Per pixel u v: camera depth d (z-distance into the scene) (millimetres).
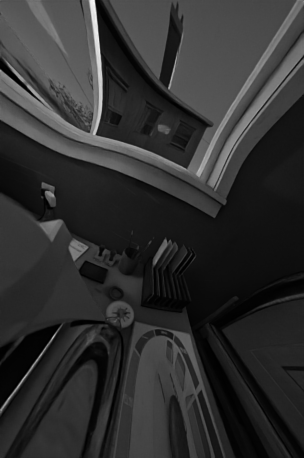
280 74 308
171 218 453
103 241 500
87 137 308
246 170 361
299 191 390
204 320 547
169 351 209
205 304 710
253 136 306
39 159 357
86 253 421
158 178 384
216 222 455
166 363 192
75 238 462
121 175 394
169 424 163
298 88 283
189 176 364
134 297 341
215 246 501
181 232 476
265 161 347
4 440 141
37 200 424
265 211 425
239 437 443
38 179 387
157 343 211
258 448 672
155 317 293
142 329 232
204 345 849
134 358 180
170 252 439
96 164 375
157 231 476
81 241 467
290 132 322
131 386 163
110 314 218
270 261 547
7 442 140
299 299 343
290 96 285
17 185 399
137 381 166
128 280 400
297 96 287
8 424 143
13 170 377
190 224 461
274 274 590
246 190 393
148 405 161
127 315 235
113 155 353
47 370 158
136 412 155
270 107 287
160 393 171
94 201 431
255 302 388
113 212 448
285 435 341
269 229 462
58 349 168
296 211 423
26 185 398
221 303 721
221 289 640
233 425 451
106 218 458
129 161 362
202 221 455
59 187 404
